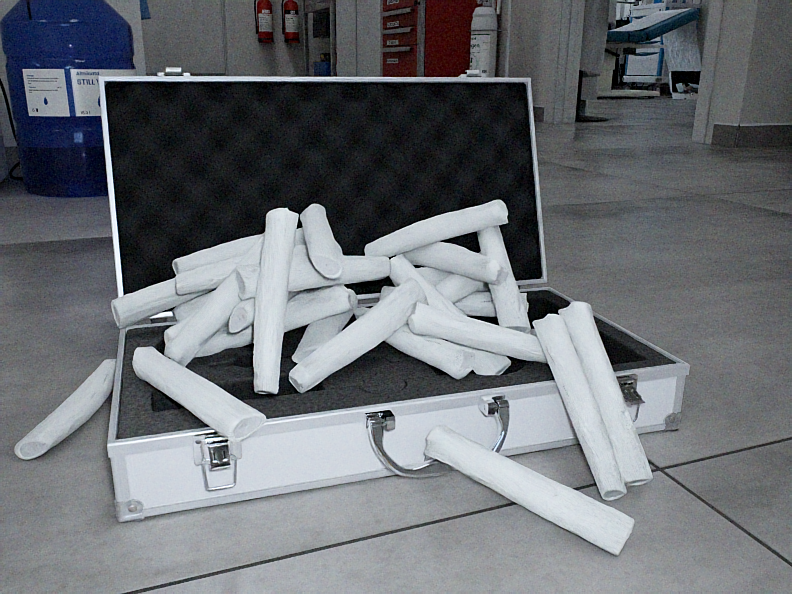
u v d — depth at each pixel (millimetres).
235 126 682
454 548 437
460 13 4063
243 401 499
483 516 469
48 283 959
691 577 414
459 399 508
